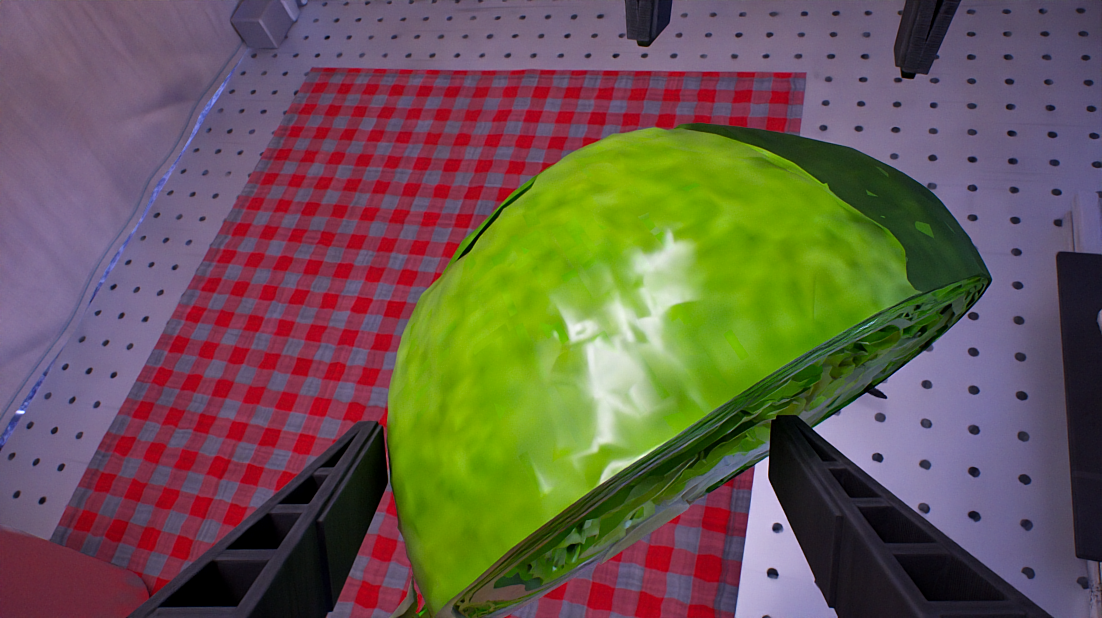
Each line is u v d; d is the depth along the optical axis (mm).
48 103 607
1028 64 575
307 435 541
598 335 124
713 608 427
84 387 609
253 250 646
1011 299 484
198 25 740
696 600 431
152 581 507
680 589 436
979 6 616
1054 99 554
